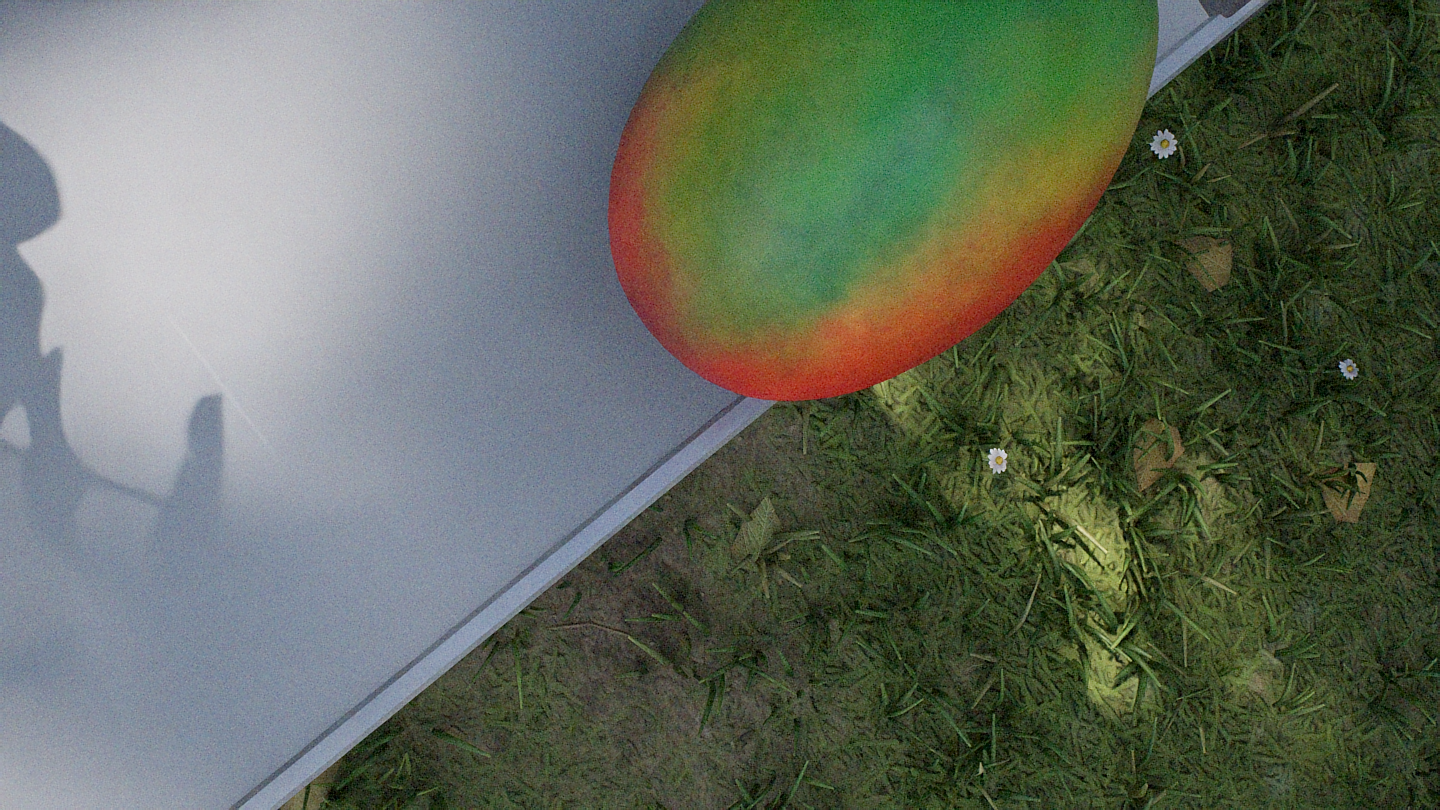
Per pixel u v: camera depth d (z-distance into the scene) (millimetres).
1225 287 1134
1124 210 1114
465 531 261
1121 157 225
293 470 254
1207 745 1104
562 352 268
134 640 245
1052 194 213
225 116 254
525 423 265
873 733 1031
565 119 271
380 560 257
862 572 1037
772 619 1016
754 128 212
